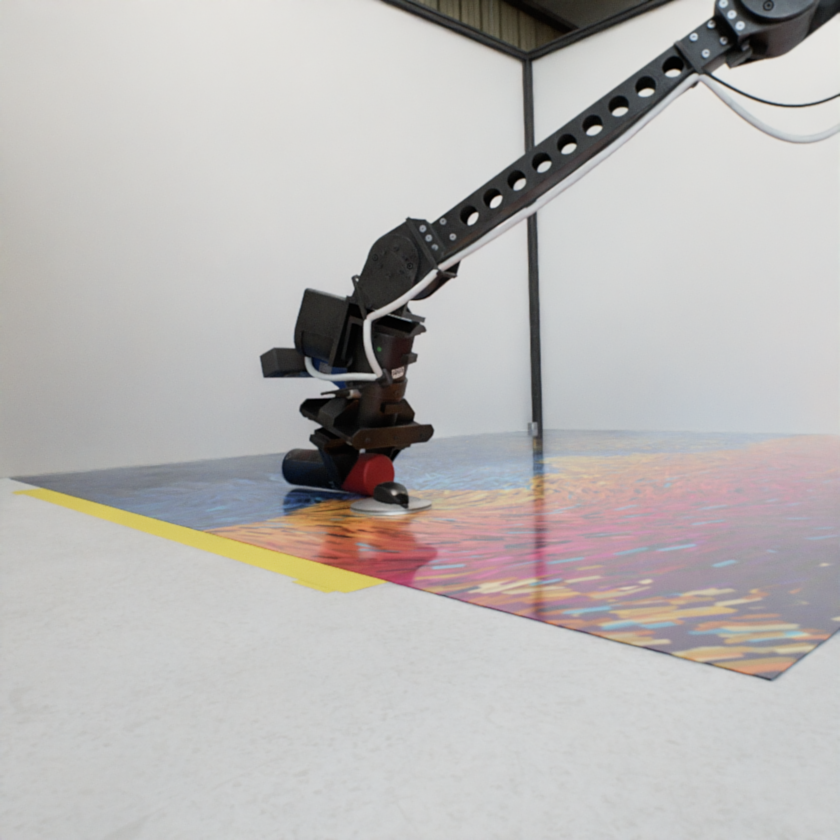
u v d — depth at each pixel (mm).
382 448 781
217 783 204
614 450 1191
